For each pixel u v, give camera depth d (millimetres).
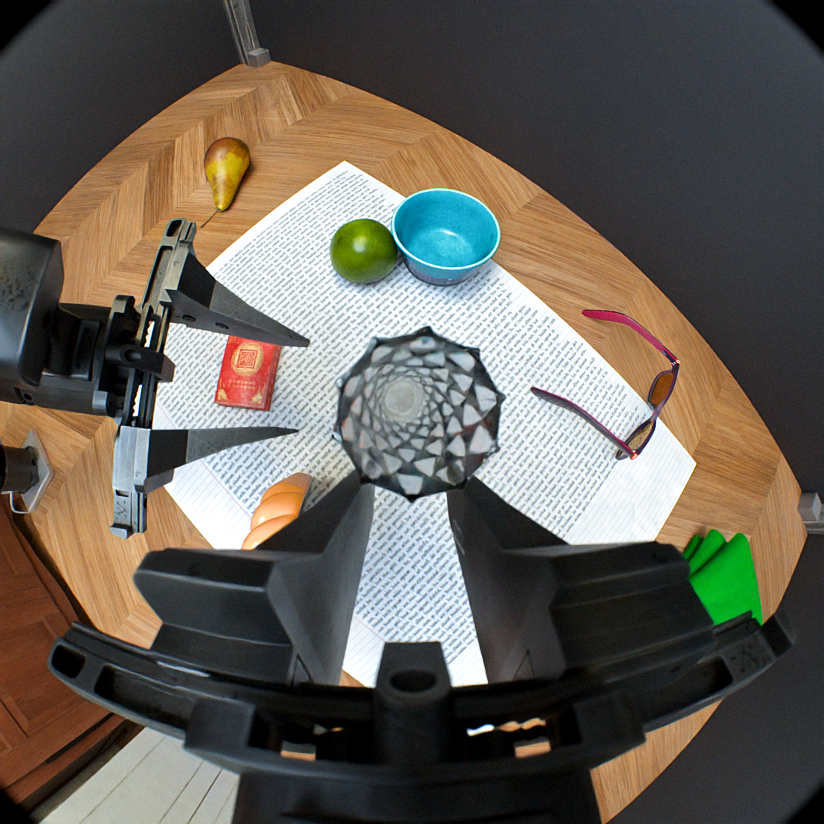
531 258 404
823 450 298
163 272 152
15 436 326
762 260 247
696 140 213
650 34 149
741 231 247
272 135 429
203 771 697
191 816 486
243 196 404
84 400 121
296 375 363
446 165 426
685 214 293
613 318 364
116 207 398
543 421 367
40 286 61
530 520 81
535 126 344
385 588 330
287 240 391
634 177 309
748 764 175
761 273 259
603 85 236
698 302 368
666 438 373
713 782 196
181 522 329
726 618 268
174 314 162
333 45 383
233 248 387
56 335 96
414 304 383
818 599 264
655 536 351
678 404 382
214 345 364
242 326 168
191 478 338
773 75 92
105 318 122
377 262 332
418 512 345
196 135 430
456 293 388
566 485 357
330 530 79
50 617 724
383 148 428
